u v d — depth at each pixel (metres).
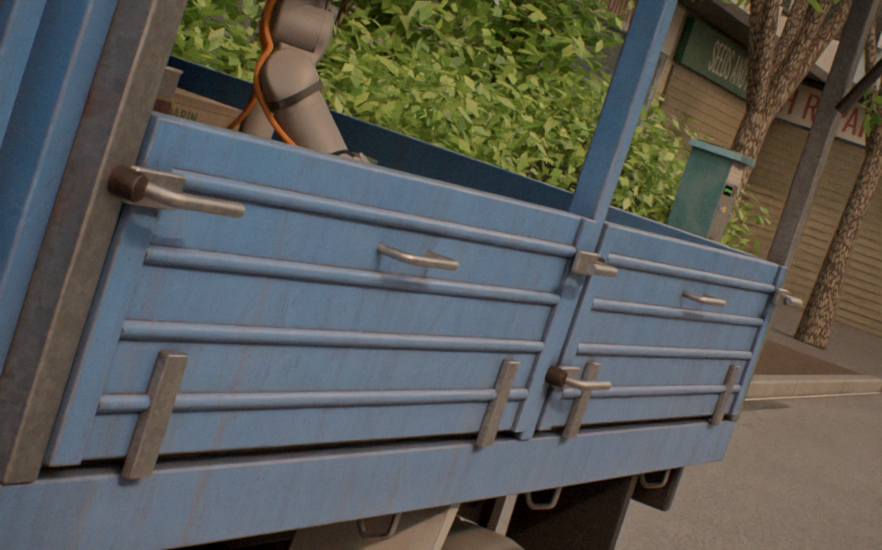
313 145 2.439
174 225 1.813
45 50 1.651
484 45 12.233
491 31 11.175
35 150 1.649
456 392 2.593
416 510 2.814
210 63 7.277
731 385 3.962
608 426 3.397
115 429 1.836
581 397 3.080
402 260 2.226
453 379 2.584
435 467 2.637
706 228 10.018
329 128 2.451
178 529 2.022
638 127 11.135
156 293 1.824
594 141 2.889
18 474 1.705
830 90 4.083
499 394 2.730
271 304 2.042
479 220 2.485
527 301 2.727
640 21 2.872
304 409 2.199
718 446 4.100
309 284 2.108
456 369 2.582
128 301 1.767
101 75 1.676
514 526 3.737
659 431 3.627
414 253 2.334
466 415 2.673
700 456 3.984
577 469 3.233
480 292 2.544
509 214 2.572
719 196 10.001
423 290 2.381
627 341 3.244
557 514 3.702
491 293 2.580
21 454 1.699
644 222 4.230
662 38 2.894
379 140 4.463
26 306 1.692
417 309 2.398
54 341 1.689
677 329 3.500
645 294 3.249
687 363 3.640
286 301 2.071
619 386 3.288
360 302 2.241
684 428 3.789
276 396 2.110
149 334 1.821
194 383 1.947
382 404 2.396
